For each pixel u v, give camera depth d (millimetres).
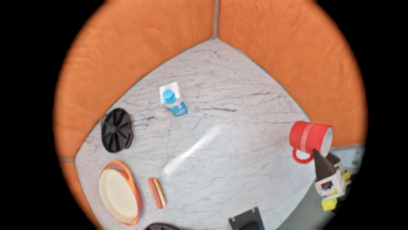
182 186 306
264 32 308
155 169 321
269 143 353
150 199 281
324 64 192
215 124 374
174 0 227
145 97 409
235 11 312
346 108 179
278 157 335
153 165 325
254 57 458
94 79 239
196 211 276
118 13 140
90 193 239
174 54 472
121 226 211
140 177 307
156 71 455
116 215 207
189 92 414
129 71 365
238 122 377
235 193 299
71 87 160
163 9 233
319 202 492
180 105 299
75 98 196
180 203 285
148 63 405
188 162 333
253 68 463
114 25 165
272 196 287
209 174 321
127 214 239
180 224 254
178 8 270
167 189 300
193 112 388
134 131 361
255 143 353
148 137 356
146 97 409
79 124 266
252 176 317
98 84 269
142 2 165
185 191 300
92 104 292
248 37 396
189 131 366
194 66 460
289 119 383
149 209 266
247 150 346
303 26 169
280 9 183
